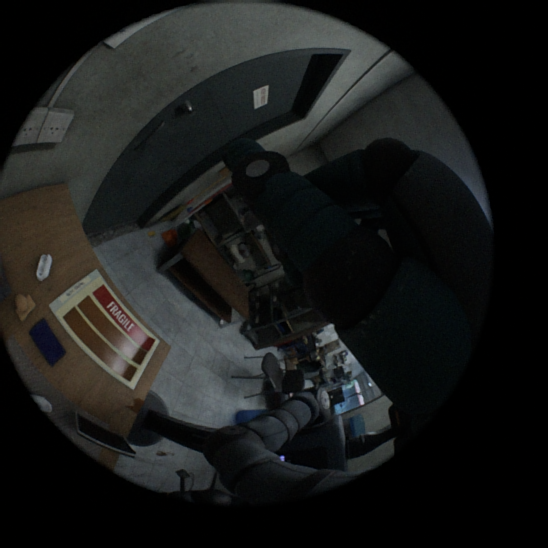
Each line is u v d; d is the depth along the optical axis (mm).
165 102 281
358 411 610
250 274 2897
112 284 335
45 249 154
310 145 2253
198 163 1136
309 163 2478
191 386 994
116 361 226
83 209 437
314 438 124
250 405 1384
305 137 1554
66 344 132
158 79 173
